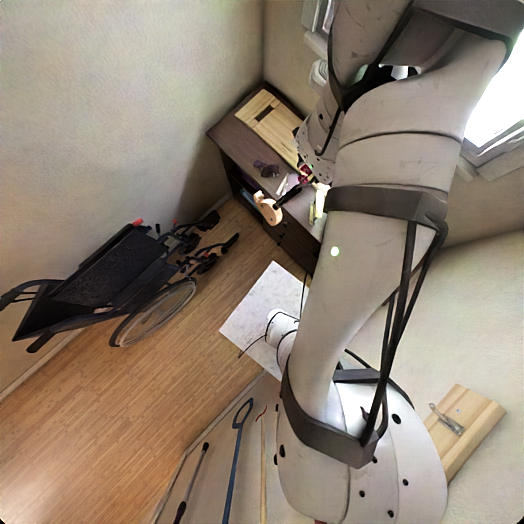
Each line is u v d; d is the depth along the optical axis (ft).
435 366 1.812
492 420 1.260
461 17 0.349
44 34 1.686
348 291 0.435
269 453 2.617
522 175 2.037
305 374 0.481
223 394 5.295
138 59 2.190
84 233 3.284
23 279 3.147
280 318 1.893
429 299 2.558
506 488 1.057
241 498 2.410
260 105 3.406
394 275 0.421
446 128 0.370
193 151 3.669
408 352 2.155
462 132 0.390
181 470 4.478
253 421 3.619
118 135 2.574
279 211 2.029
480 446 1.241
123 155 2.802
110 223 3.511
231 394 5.295
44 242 2.931
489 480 1.120
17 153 2.070
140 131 2.730
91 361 5.407
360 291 0.427
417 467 0.461
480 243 2.682
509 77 1.880
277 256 5.776
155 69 2.357
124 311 3.623
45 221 2.725
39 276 3.301
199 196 4.875
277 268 2.988
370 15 0.403
